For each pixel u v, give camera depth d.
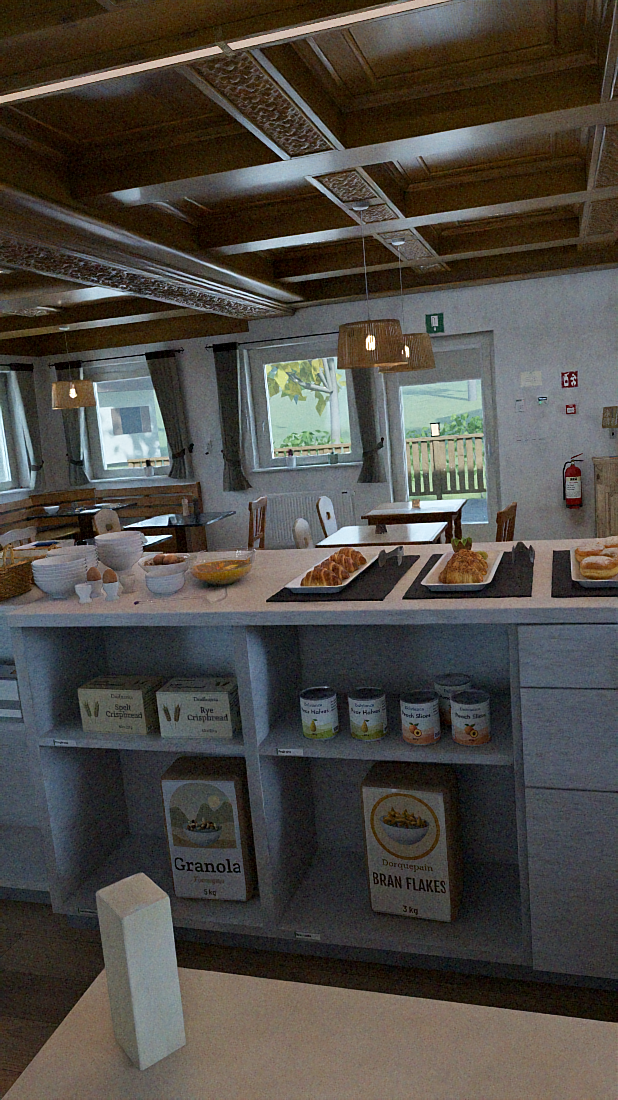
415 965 2.236
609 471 7.283
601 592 1.946
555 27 3.091
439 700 2.213
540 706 1.928
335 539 4.966
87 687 2.373
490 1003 2.083
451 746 2.075
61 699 2.501
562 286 7.504
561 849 1.978
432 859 2.196
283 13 2.386
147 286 5.749
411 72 3.401
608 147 4.064
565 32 3.164
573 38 3.224
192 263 5.547
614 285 7.381
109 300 7.405
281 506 8.561
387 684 2.489
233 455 8.634
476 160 4.771
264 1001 1.103
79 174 4.106
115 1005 1.033
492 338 7.890
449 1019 1.042
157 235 5.039
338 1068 0.980
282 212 5.420
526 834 2.015
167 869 2.618
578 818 1.952
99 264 4.893
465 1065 0.968
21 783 2.956
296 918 2.306
